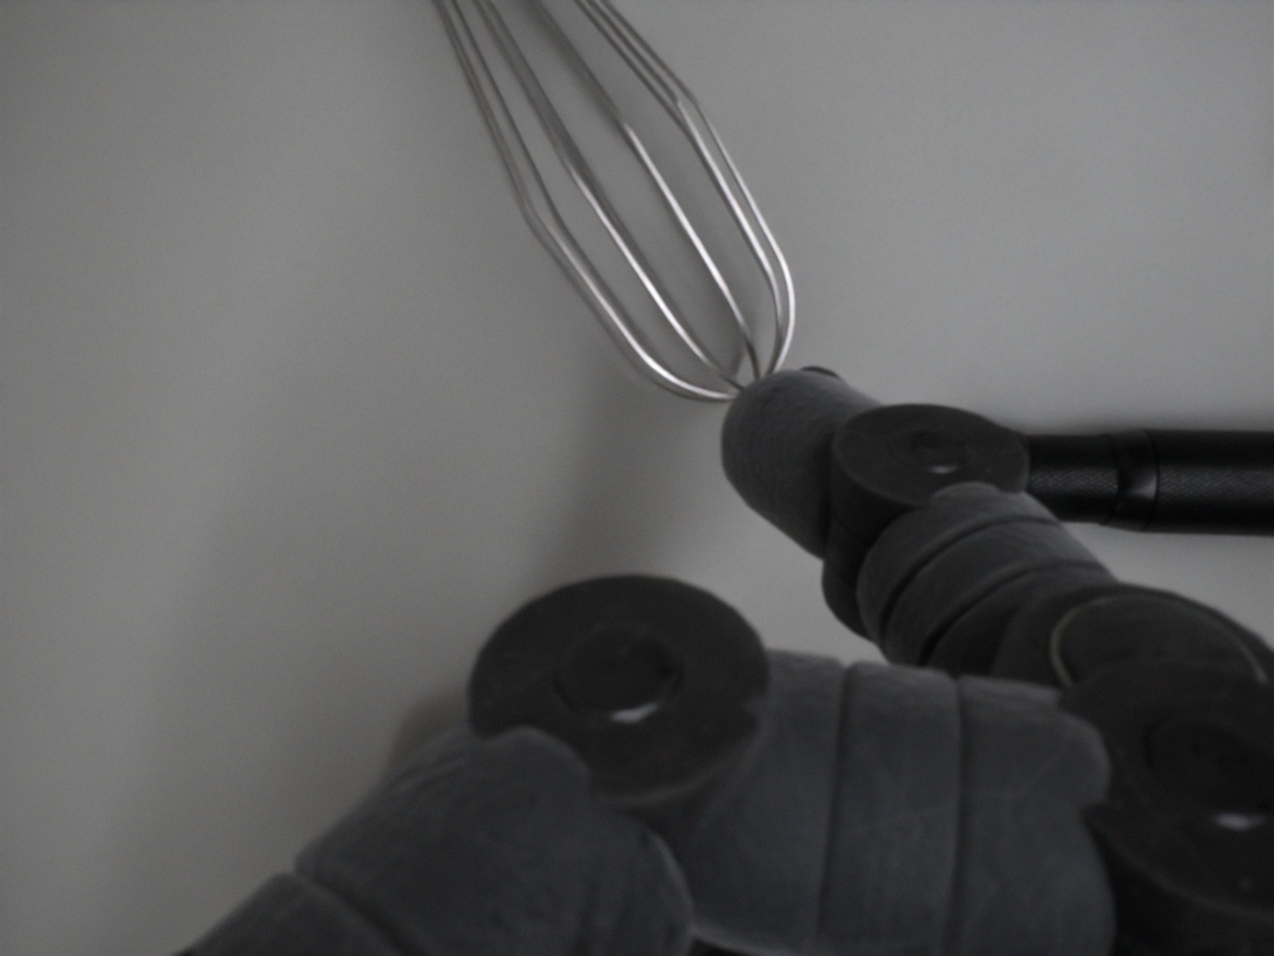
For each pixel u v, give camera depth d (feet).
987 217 0.759
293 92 0.822
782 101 0.768
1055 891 0.191
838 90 0.761
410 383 0.845
